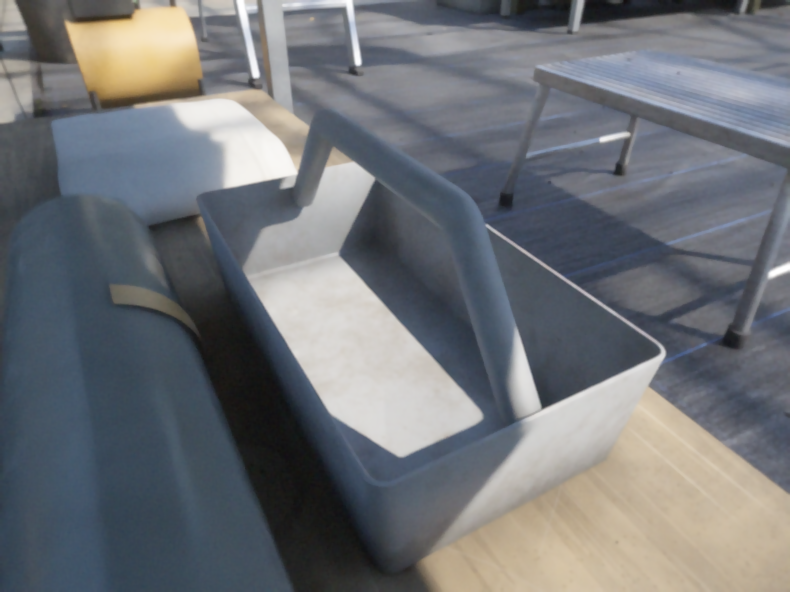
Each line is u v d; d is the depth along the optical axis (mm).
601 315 363
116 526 215
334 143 406
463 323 502
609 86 957
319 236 581
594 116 1783
